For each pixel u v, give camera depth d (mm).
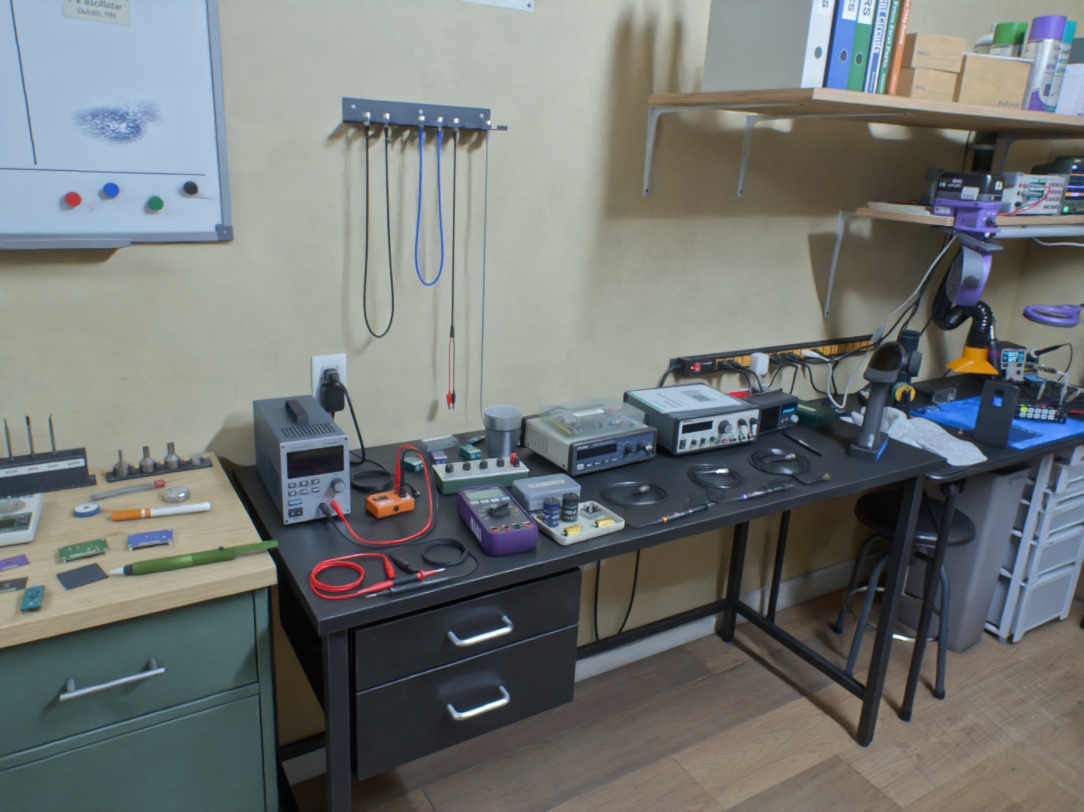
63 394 1385
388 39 1502
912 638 2209
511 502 1376
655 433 1669
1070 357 2527
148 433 1474
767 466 1687
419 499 1460
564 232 1820
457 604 1235
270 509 1393
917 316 2607
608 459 1612
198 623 1123
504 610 1288
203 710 1164
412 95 1554
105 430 1435
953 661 2417
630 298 1972
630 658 2321
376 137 1540
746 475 1647
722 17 1538
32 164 1266
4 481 1290
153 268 1403
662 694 2198
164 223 1383
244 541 1199
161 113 1336
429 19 1531
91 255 1349
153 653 1102
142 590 1061
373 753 1230
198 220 1410
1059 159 2095
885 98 1469
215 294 1467
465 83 1603
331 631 1097
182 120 1355
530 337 1851
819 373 2430
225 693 1173
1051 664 2430
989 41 1947
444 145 1615
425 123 1581
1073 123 1805
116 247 1308
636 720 2093
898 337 2494
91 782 1106
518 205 1740
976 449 1981
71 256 1335
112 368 1413
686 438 1711
